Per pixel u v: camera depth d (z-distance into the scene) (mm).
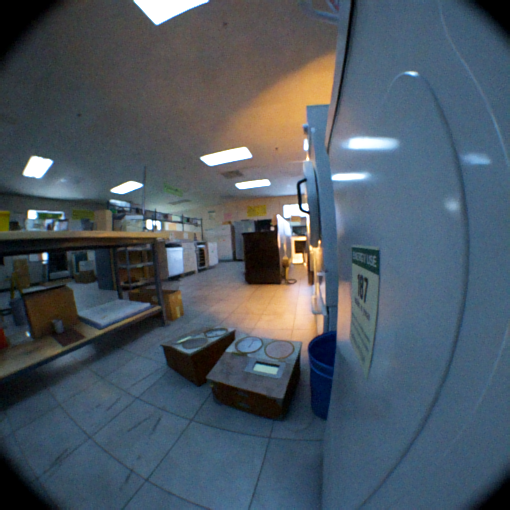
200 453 416
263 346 859
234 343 903
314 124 740
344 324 291
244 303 2260
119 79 1240
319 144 745
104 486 159
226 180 5885
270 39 1162
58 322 769
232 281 3735
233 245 8791
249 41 1180
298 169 5271
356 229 211
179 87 1737
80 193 4236
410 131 69
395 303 112
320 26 940
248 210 8993
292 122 2880
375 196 140
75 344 704
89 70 881
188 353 781
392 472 56
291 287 2935
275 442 479
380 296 141
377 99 96
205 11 726
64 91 928
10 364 287
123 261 3327
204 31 967
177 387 780
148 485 235
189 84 1727
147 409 588
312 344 708
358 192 187
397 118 77
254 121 2816
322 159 749
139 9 476
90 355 902
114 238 1101
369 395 137
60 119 1313
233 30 1012
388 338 118
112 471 231
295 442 471
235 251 9012
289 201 8554
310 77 1752
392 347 109
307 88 1977
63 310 872
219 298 2527
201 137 3144
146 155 3368
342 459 165
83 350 937
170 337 1354
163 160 3801
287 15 842
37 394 364
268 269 3234
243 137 3345
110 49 772
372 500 55
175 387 778
